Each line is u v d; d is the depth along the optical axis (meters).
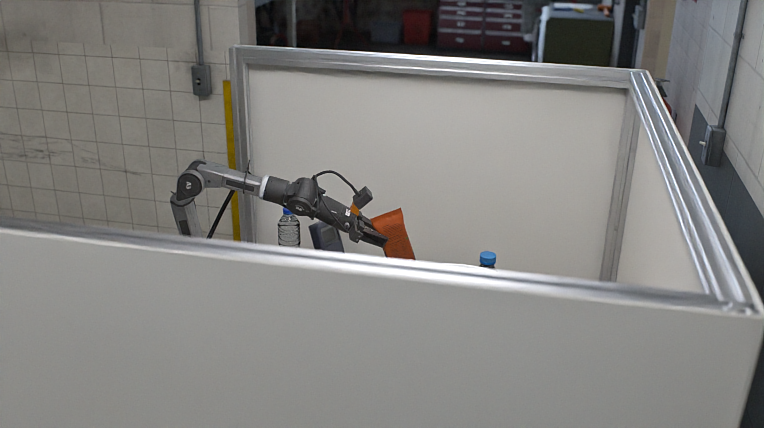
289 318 0.945
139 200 2.872
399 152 2.115
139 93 2.693
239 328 0.967
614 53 5.483
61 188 2.929
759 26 1.771
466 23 8.598
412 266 0.917
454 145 2.074
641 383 0.880
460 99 2.020
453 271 0.908
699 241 0.991
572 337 0.875
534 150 2.033
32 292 1.016
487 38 8.614
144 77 2.664
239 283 0.940
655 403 0.887
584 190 2.048
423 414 0.962
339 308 0.924
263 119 2.159
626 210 2.005
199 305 0.966
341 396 0.977
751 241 1.676
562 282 0.885
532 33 6.789
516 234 2.140
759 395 1.506
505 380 0.917
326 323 0.937
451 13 8.590
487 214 2.134
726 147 1.983
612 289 0.874
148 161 2.796
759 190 1.653
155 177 2.816
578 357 0.884
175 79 2.641
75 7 2.614
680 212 1.140
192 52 2.588
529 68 1.911
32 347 1.057
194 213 1.793
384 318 0.917
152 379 1.033
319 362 0.963
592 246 2.107
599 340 0.869
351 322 0.929
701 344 0.845
